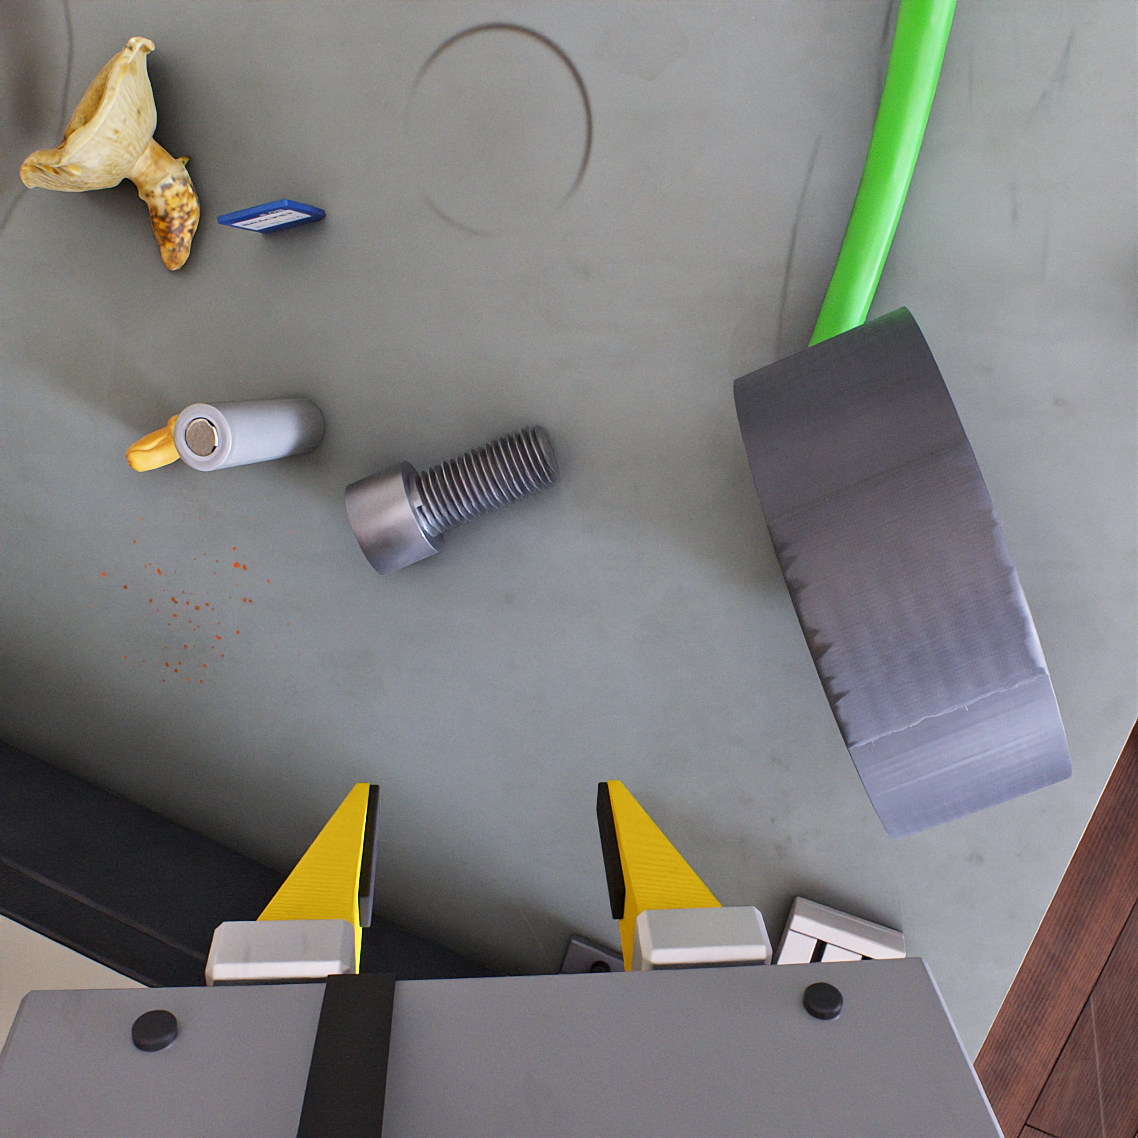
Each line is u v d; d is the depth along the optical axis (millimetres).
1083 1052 1361
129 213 388
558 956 421
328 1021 159
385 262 380
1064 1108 1378
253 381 394
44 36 379
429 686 407
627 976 178
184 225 374
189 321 392
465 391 385
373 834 220
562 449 385
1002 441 368
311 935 182
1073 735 383
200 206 384
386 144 373
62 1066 151
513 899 419
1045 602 376
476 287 378
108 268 392
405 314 383
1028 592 376
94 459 406
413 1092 155
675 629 392
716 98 358
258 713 417
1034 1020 1360
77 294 395
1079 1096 1373
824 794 397
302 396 393
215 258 387
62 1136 142
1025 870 394
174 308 392
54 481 410
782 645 389
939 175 354
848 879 402
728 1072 164
